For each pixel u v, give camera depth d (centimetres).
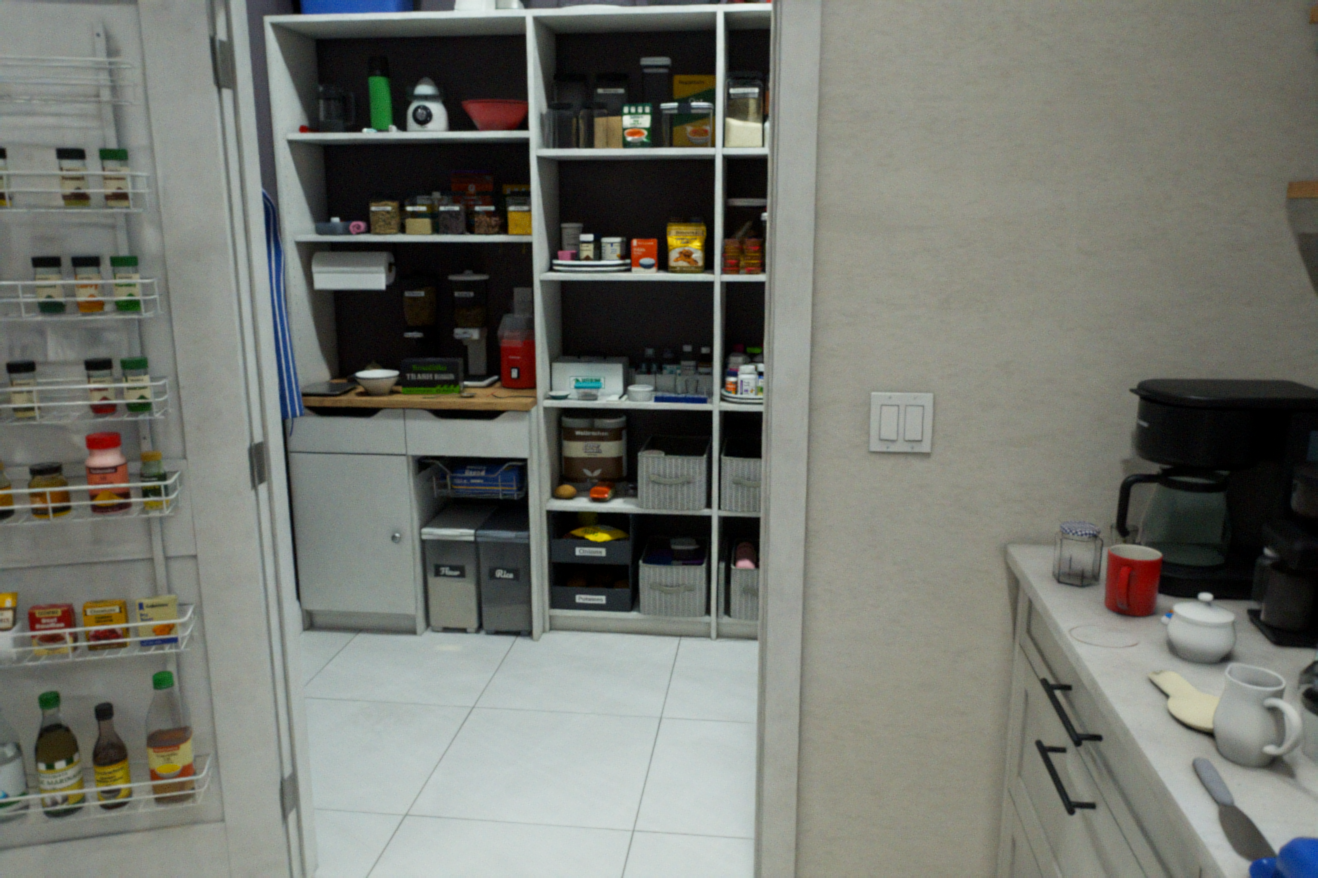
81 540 204.3
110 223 194.2
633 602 387.2
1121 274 185.3
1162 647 151.4
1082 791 156.0
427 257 395.4
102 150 183.6
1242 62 175.6
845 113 184.9
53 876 217.4
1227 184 180.0
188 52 190.3
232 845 224.9
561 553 378.9
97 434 195.7
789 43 182.0
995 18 178.6
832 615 206.0
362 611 380.6
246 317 208.2
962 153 184.0
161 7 187.7
